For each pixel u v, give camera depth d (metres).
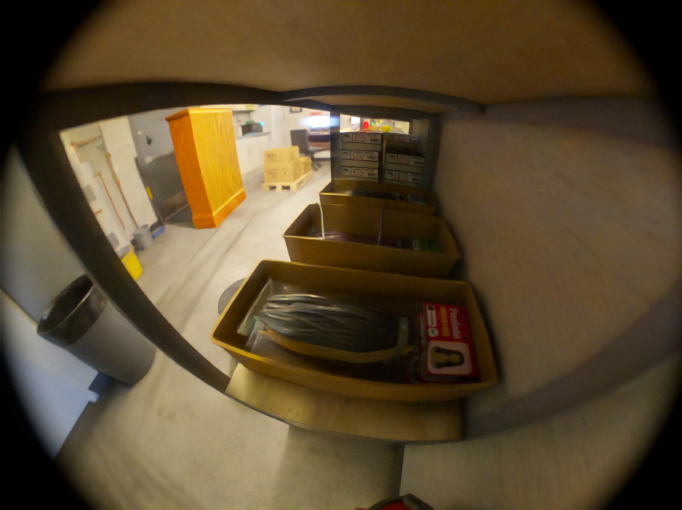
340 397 0.298
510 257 0.249
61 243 0.350
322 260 0.495
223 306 0.649
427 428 0.243
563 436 0.073
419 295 0.377
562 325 0.126
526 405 0.130
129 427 0.397
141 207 1.737
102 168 1.043
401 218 0.591
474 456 0.181
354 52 0.137
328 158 4.551
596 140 0.077
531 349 0.165
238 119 3.189
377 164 0.856
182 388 0.658
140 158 1.515
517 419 0.133
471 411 0.247
